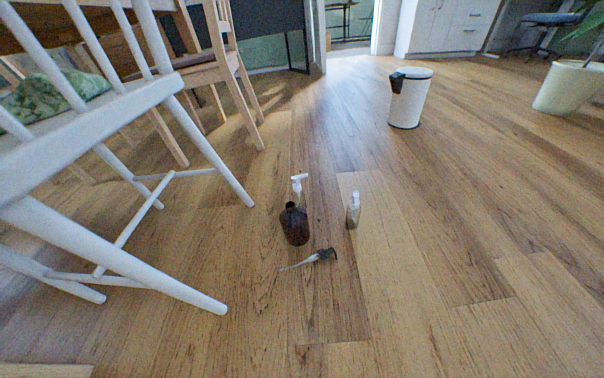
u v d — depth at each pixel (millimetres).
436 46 2049
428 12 1804
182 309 445
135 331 413
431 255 471
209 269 519
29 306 475
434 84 1422
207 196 743
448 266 444
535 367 284
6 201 131
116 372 354
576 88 783
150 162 1024
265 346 376
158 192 488
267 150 929
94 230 683
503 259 431
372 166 753
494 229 493
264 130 1095
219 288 477
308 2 2041
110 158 498
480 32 1918
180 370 353
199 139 450
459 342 334
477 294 388
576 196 526
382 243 516
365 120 1047
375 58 2380
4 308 475
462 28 1899
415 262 465
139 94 255
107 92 305
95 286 508
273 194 705
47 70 162
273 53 2209
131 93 244
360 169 748
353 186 686
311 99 1388
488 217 523
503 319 346
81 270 553
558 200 526
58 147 162
